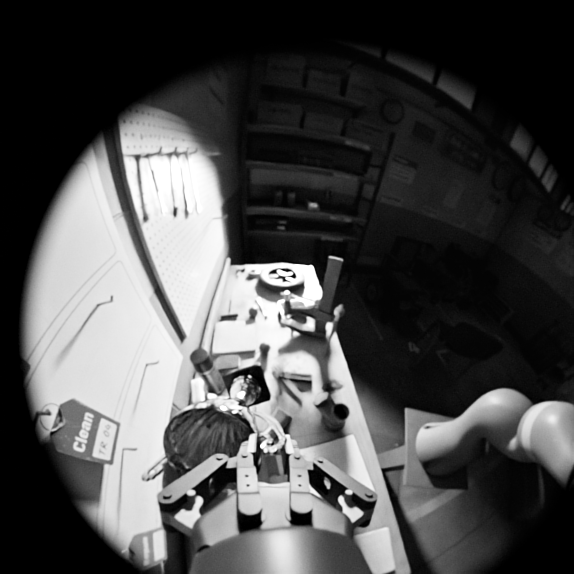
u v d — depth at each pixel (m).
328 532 0.051
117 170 0.190
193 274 0.612
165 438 0.150
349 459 0.558
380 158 1.765
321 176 1.868
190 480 0.084
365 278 3.020
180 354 0.503
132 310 0.290
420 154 1.731
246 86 0.958
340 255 2.566
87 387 0.170
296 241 2.472
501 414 0.372
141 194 0.265
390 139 1.300
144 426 0.291
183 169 0.417
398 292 2.014
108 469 0.170
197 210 0.531
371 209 1.866
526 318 2.529
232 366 0.691
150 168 0.255
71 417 0.125
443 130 1.468
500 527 0.834
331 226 2.322
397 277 2.144
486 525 0.868
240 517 0.067
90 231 0.164
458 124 1.381
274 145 1.516
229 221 1.225
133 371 0.285
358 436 0.620
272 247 2.466
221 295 0.981
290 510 0.076
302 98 1.179
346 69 0.995
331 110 1.307
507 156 1.671
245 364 0.742
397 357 1.965
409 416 0.751
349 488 0.103
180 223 0.470
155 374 0.362
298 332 0.886
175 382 0.456
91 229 0.165
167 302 0.450
